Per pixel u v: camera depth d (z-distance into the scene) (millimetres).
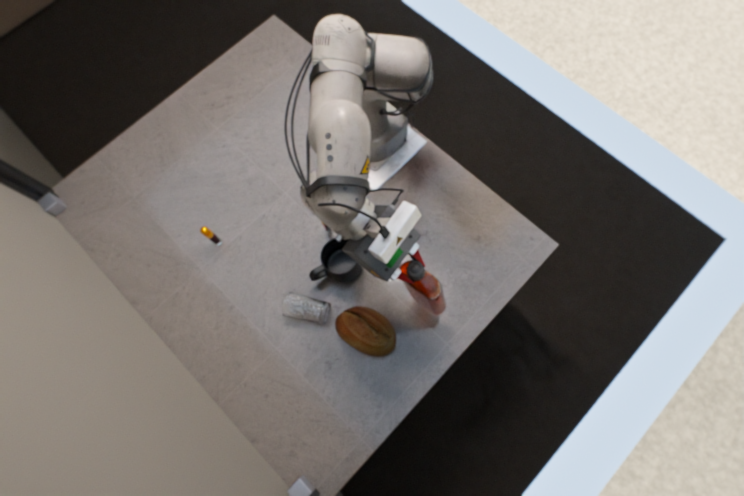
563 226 1872
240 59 1228
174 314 1017
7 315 592
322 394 956
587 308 1766
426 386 955
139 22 2261
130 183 1121
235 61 1227
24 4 2218
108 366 702
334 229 664
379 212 690
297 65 1217
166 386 818
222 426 879
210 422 847
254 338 996
